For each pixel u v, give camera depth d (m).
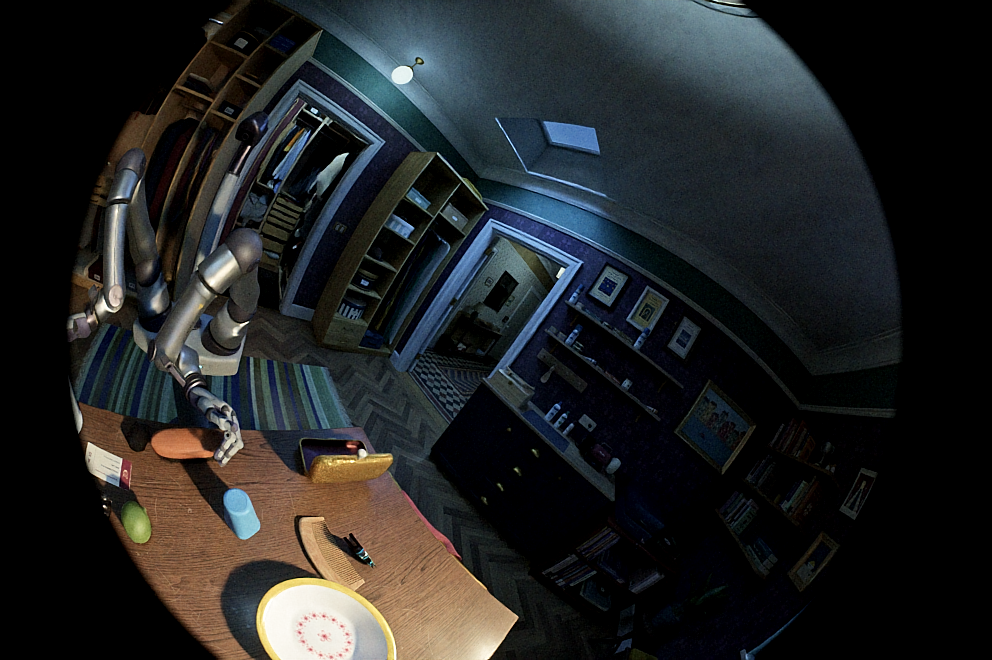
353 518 0.366
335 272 2.222
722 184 0.742
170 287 0.715
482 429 1.697
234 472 0.238
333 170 1.833
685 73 0.339
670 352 1.487
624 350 1.697
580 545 1.105
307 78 0.810
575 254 2.029
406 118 1.725
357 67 1.014
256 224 1.987
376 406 2.030
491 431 1.660
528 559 1.329
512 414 1.601
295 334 1.978
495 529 1.508
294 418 1.258
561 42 0.563
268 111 0.795
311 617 0.116
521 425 1.554
